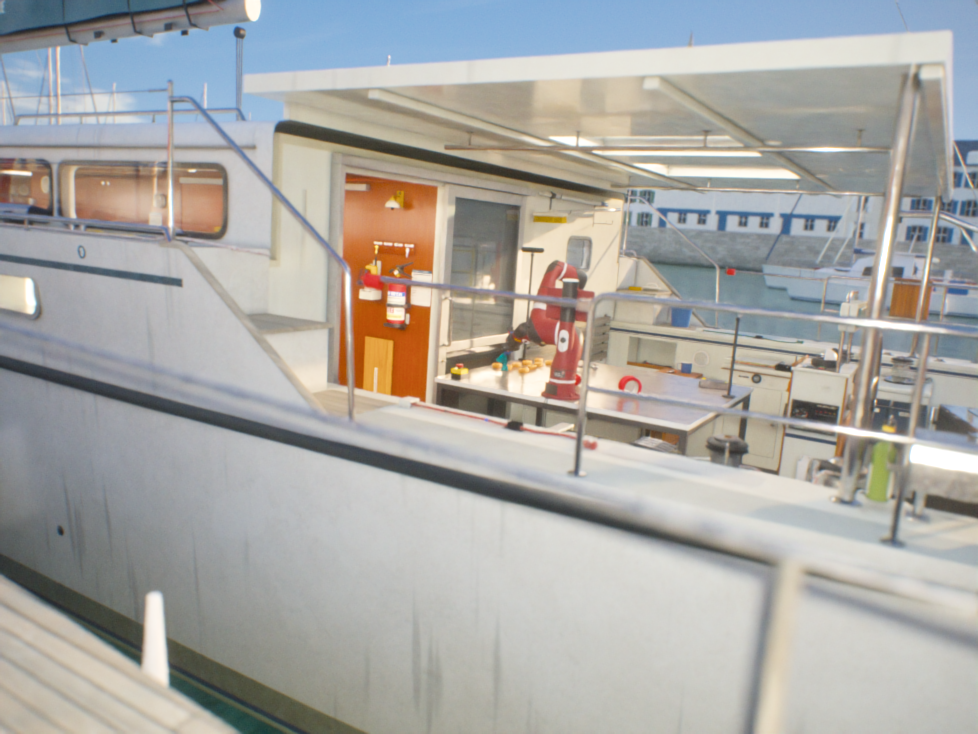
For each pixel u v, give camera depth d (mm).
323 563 2879
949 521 2143
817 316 1953
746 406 4635
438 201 4465
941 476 2017
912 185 4955
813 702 2085
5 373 3810
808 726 2106
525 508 2390
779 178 5114
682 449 3582
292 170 3417
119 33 6849
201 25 6332
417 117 3481
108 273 3195
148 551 3461
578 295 3912
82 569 3796
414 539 2637
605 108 2897
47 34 7361
